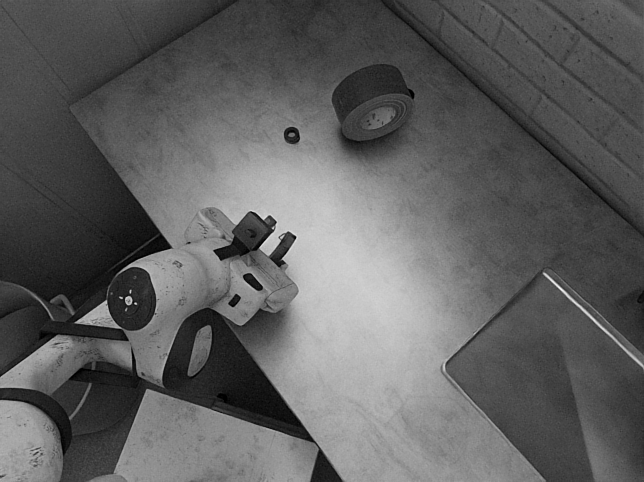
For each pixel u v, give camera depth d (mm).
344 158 981
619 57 737
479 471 786
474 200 941
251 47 1079
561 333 850
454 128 995
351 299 885
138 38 1096
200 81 1054
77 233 1484
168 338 581
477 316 868
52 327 588
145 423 1015
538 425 803
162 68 1068
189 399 1241
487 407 814
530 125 986
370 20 1093
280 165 980
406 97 888
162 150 1000
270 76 1052
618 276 883
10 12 872
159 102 1039
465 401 821
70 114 1128
